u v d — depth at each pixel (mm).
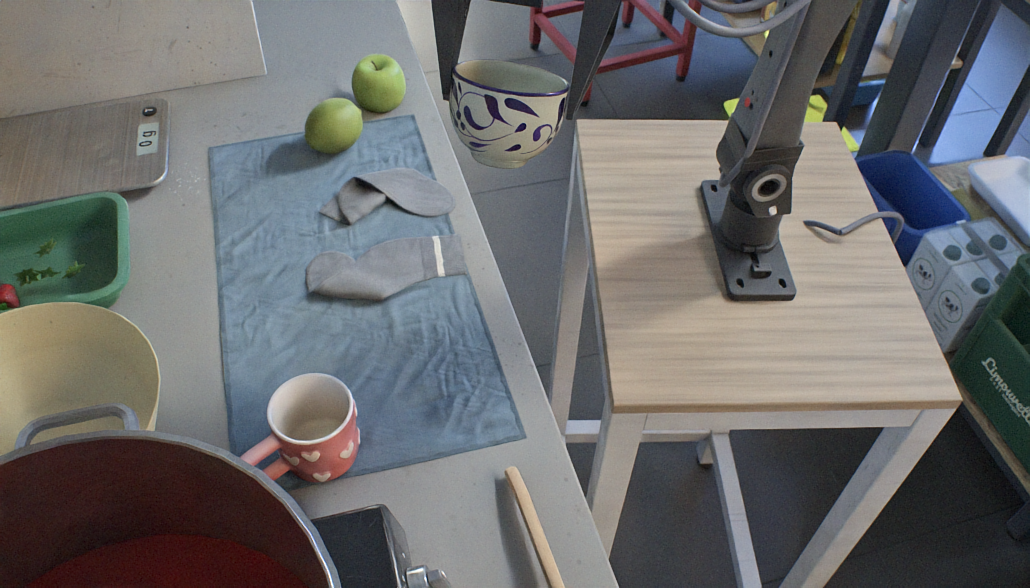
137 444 494
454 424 752
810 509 1688
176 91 1085
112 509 545
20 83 1019
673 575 1595
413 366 794
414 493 708
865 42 1810
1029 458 1565
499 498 705
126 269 813
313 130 956
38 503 513
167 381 780
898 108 2113
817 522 1669
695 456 1769
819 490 1717
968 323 1710
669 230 984
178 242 901
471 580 658
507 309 843
